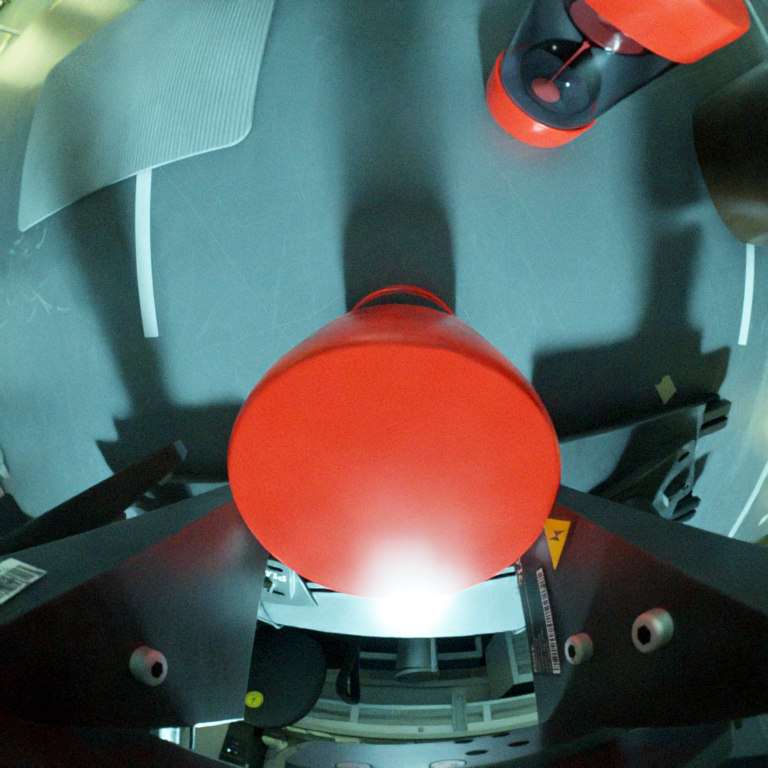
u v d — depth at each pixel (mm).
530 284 201
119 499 57
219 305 221
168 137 168
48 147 155
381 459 56
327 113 168
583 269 193
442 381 51
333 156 180
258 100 164
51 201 181
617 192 169
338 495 60
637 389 220
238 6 119
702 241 168
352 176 185
